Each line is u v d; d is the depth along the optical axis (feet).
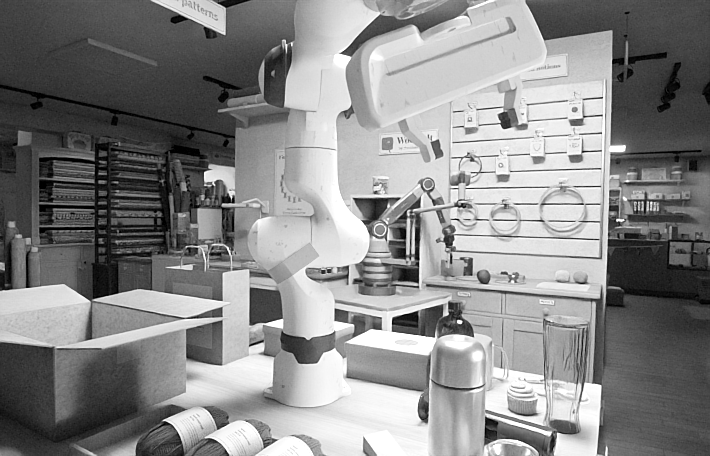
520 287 7.678
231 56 12.188
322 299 3.044
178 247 17.180
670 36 10.225
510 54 1.405
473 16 1.358
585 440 2.569
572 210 8.490
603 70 8.230
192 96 16.333
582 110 8.197
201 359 3.894
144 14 9.623
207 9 7.558
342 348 4.020
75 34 10.687
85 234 19.793
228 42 11.197
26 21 9.925
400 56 1.314
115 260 16.180
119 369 2.737
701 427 8.275
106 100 16.961
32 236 17.800
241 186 12.660
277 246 2.961
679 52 11.168
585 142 8.355
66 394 2.462
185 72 13.584
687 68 12.303
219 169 33.562
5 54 12.001
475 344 2.053
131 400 2.812
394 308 6.723
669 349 13.499
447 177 9.737
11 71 13.462
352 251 3.071
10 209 28.489
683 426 8.321
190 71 13.487
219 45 11.399
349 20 2.176
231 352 3.882
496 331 7.914
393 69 1.311
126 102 17.256
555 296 7.430
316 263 3.083
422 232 8.837
